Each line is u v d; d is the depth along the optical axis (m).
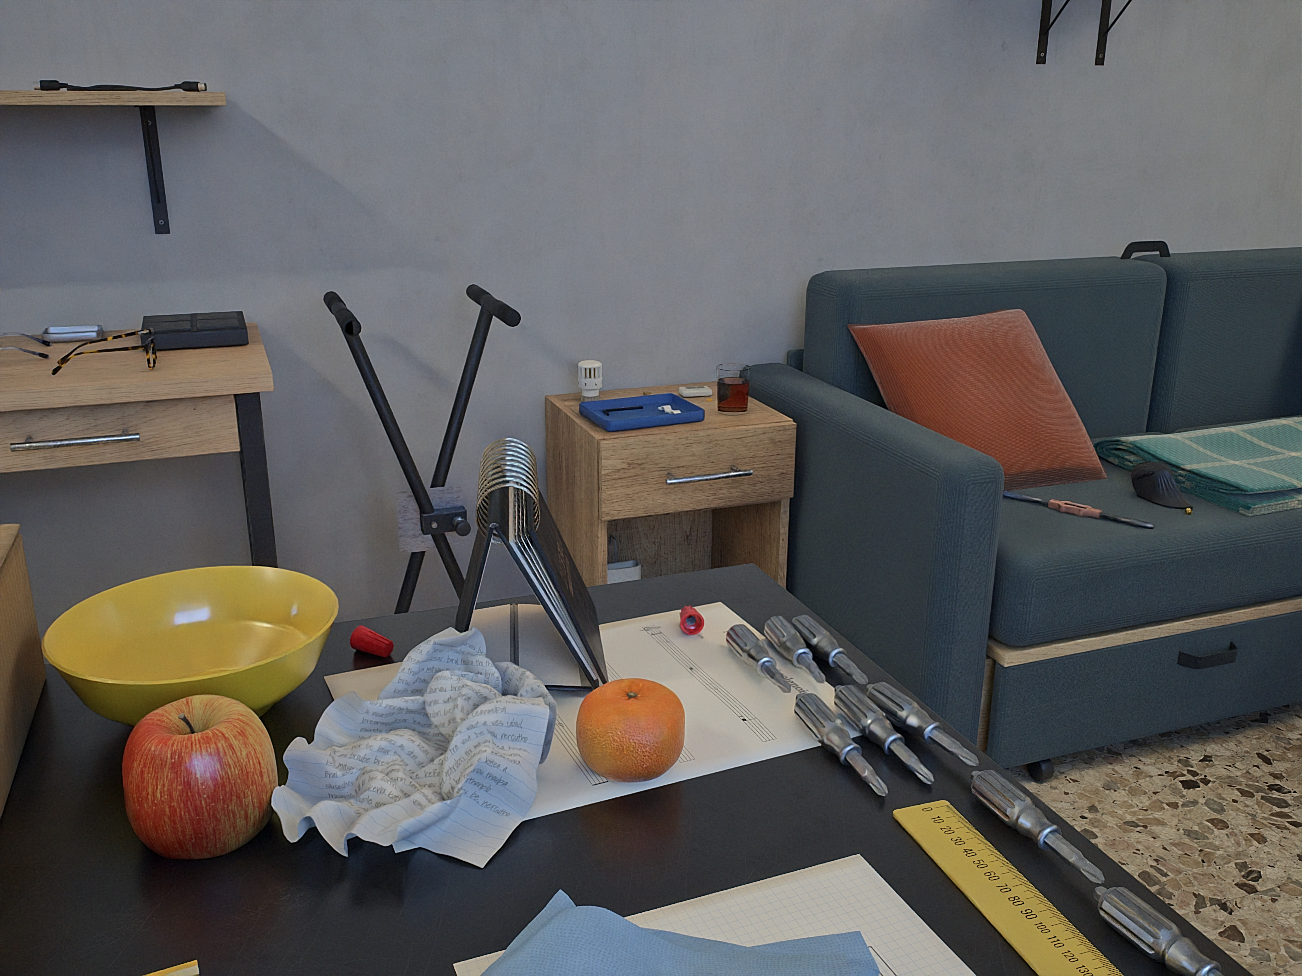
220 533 2.249
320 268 2.169
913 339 2.270
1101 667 2.016
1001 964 0.522
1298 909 1.738
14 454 1.697
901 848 0.603
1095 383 2.578
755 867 0.587
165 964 0.519
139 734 0.585
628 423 2.131
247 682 0.665
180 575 0.789
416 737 0.676
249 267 2.125
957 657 1.921
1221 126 2.810
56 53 1.921
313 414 2.245
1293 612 2.155
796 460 2.287
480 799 0.617
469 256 2.261
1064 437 2.243
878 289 2.318
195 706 0.610
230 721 0.594
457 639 0.712
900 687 0.768
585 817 0.627
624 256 2.373
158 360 1.839
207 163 2.049
